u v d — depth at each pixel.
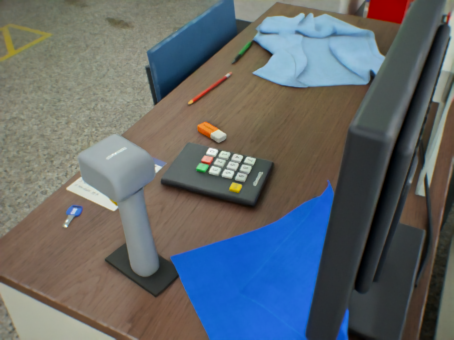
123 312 0.637
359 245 0.401
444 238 1.778
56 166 2.075
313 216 0.746
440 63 0.522
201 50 1.295
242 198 0.793
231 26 1.427
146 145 0.931
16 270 0.689
